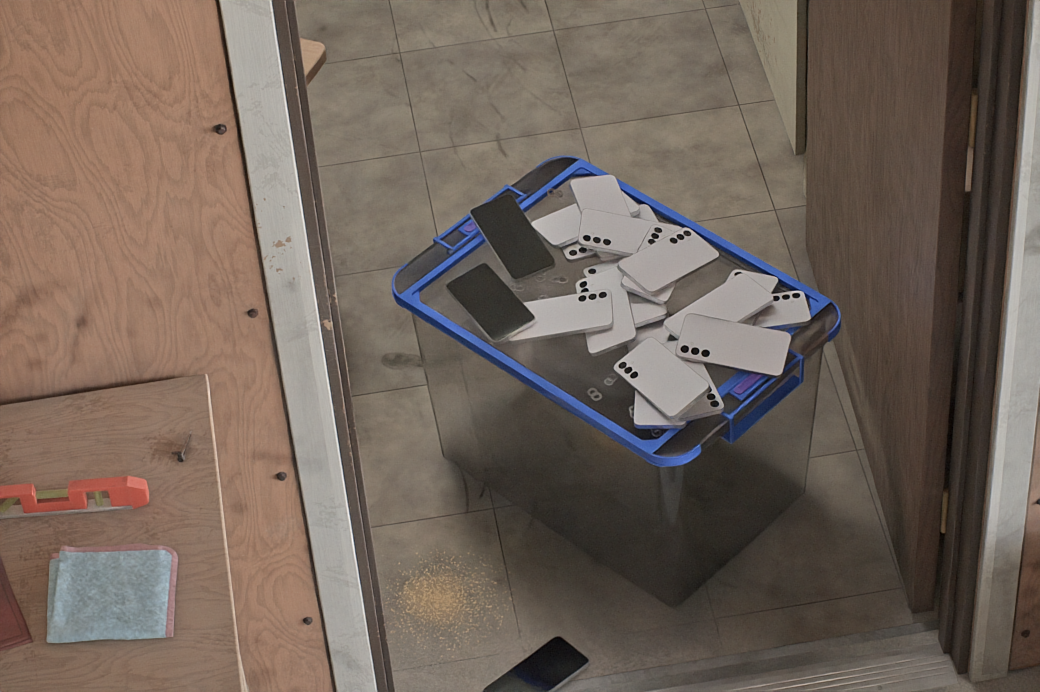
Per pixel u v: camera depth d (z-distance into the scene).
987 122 3.474
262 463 3.604
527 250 4.342
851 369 4.563
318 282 3.422
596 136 5.153
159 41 3.101
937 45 3.548
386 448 4.612
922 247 3.827
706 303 4.209
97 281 3.338
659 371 4.100
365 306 4.860
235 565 3.734
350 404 3.642
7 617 3.183
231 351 3.455
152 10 3.070
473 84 5.283
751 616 4.309
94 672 3.121
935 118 3.623
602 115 5.196
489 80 5.289
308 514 3.681
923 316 3.885
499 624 4.327
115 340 3.410
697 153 5.103
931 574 4.215
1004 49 3.367
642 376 4.108
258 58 3.137
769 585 4.352
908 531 4.221
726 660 4.250
